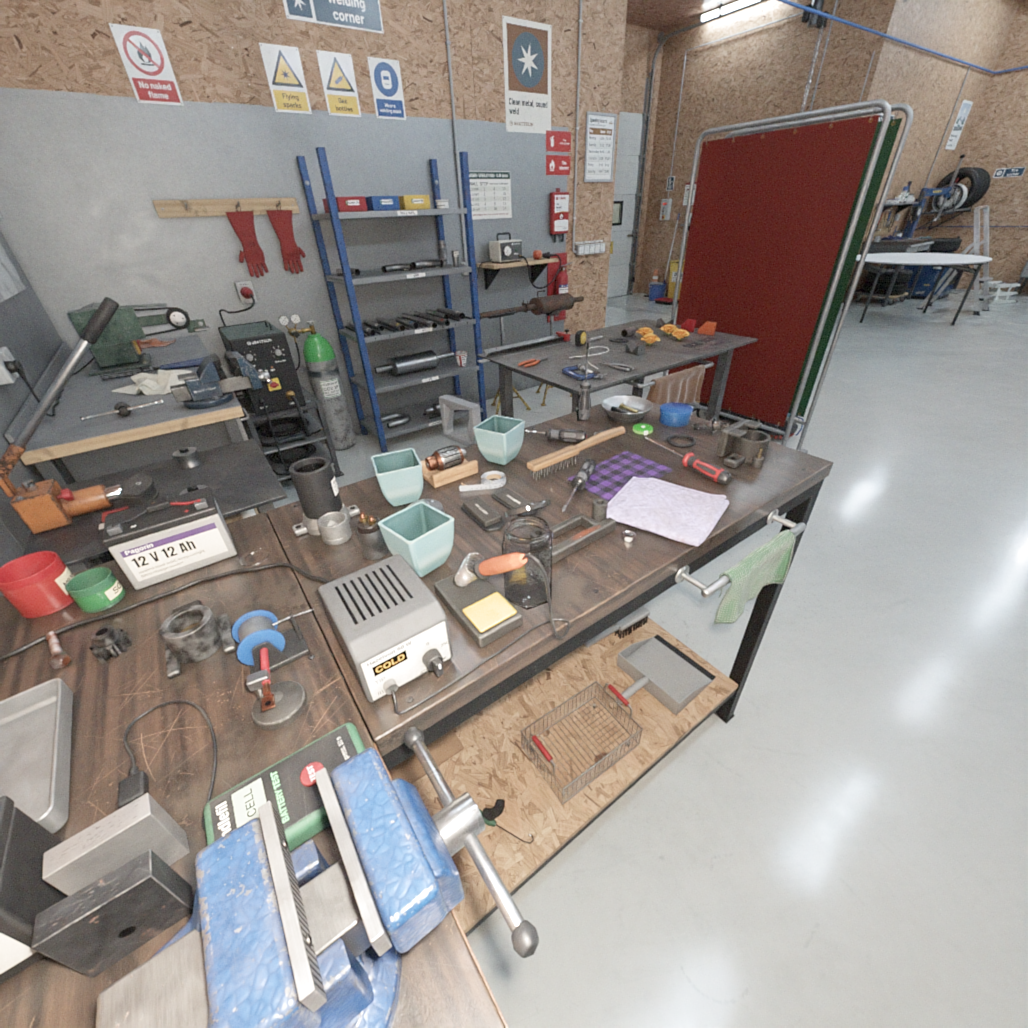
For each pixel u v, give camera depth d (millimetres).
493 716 1353
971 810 1276
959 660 1687
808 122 2280
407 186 3115
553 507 897
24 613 687
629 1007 986
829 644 1770
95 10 2080
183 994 266
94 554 1097
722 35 6593
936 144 7082
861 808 1291
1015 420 3430
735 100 6739
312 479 793
